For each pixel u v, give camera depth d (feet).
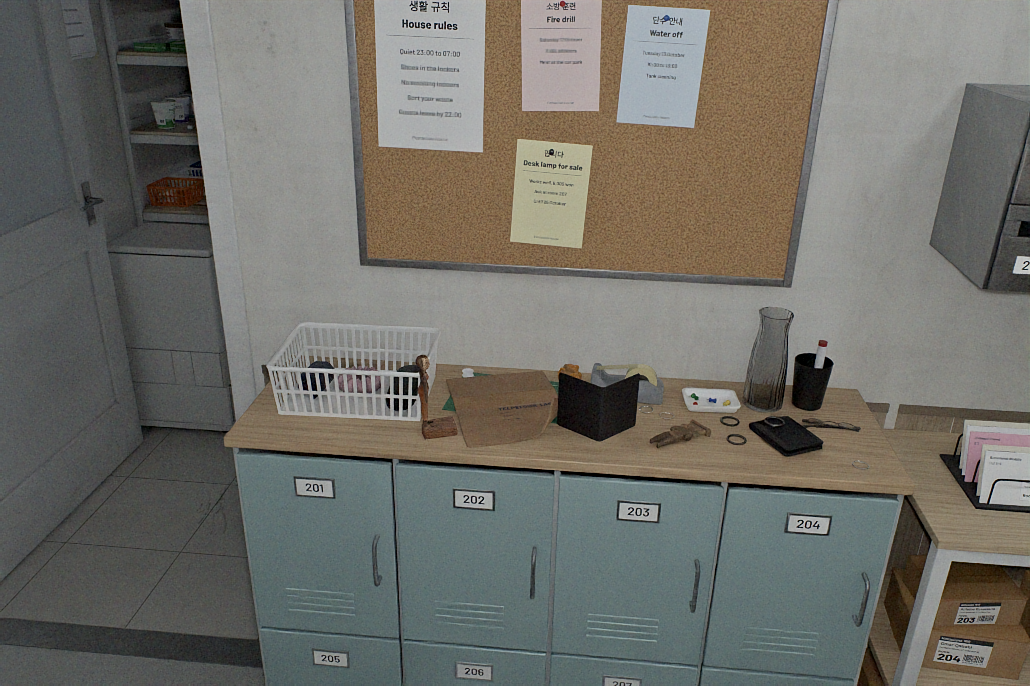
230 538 9.333
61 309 9.324
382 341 6.149
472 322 6.015
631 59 5.136
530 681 5.737
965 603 5.428
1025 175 4.389
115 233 11.008
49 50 8.788
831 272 5.606
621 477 5.952
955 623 5.494
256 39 5.359
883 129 5.205
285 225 5.855
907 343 5.756
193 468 10.605
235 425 5.288
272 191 5.763
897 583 5.917
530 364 6.105
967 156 4.977
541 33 5.126
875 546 5.023
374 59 5.293
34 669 7.561
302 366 6.080
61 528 9.437
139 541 9.253
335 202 5.750
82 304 9.695
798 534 5.042
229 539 9.316
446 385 5.850
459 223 5.676
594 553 5.248
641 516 5.092
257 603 5.695
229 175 5.725
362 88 5.374
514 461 5.015
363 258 5.831
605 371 6.069
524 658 5.658
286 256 5.950
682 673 5.574
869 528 4.976
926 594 5.009
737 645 5.432
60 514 9.474
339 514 5.321
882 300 5.650
